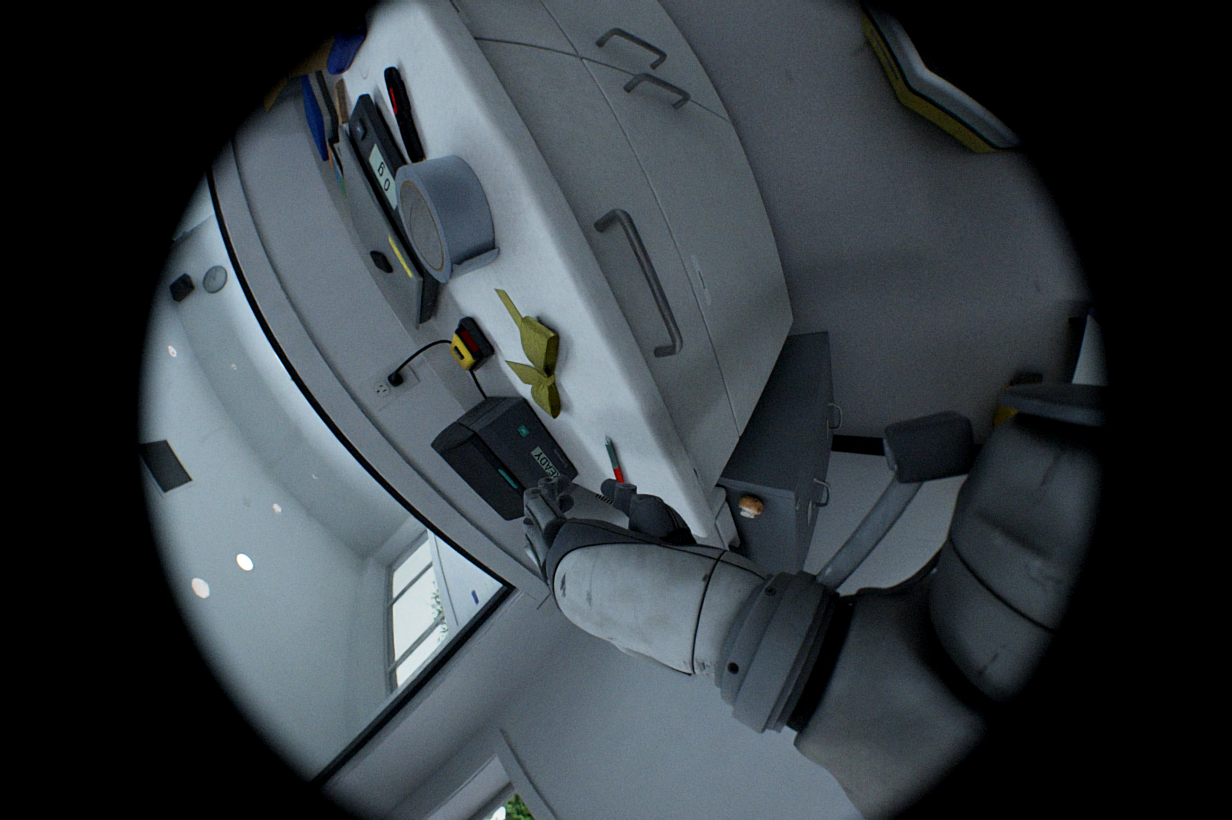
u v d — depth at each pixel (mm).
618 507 195
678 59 315
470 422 429
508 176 142
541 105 159
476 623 625
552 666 712
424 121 136
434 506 537
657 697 539
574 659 713
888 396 747
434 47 77
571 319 206
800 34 244
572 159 189
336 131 219
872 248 537
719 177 393
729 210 415
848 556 70
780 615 68
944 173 286
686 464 281
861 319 677
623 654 679
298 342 329
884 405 774
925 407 666
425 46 77
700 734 422
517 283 218
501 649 644
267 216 228
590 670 666
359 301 414
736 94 458
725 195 406
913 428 57
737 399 430
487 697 591
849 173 451
